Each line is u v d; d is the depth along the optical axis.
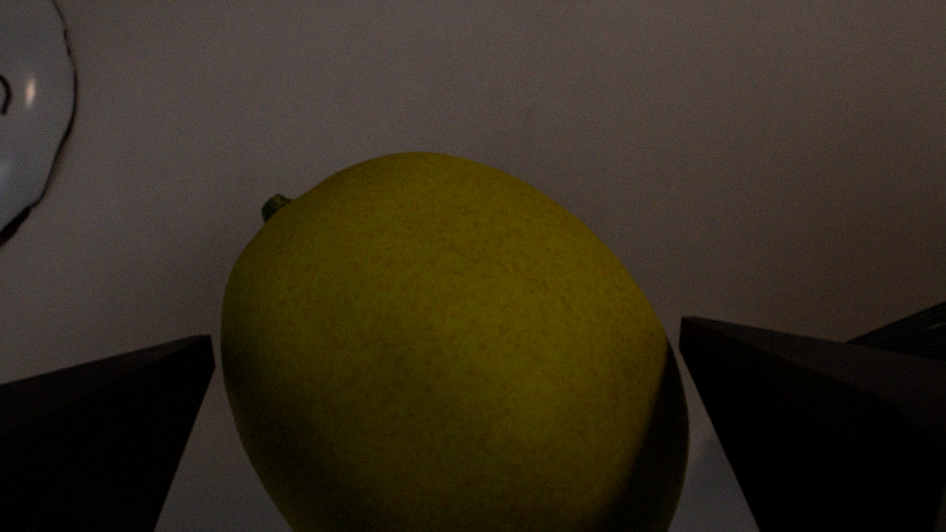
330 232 0.101
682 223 0.237
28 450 0.063
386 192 0.104
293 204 0.113
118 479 0.080
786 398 0.080
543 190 0.236
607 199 0.237
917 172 0.249
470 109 0.241
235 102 0.235
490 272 0.096
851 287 0.237
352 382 0.093
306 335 0.096
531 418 0.092
